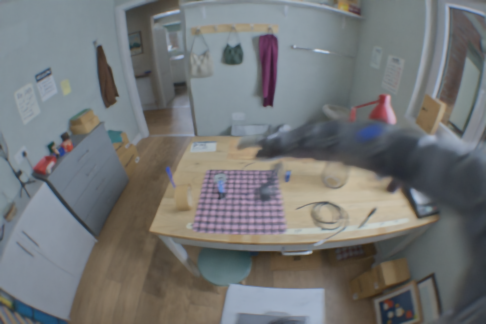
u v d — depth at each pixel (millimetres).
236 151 1003
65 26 754
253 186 798
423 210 570
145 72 2929
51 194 755
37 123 793
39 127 822
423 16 436
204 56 1576
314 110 1936
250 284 1063
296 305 463
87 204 1143
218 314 885
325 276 1063
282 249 639
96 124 1273
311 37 1414
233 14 1328
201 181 826
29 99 652
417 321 366
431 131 660
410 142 103
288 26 1371
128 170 1879
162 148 2354
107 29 1359
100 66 1375
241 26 1395
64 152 956
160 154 2245
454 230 419
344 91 1739
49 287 503
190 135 2601
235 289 522
